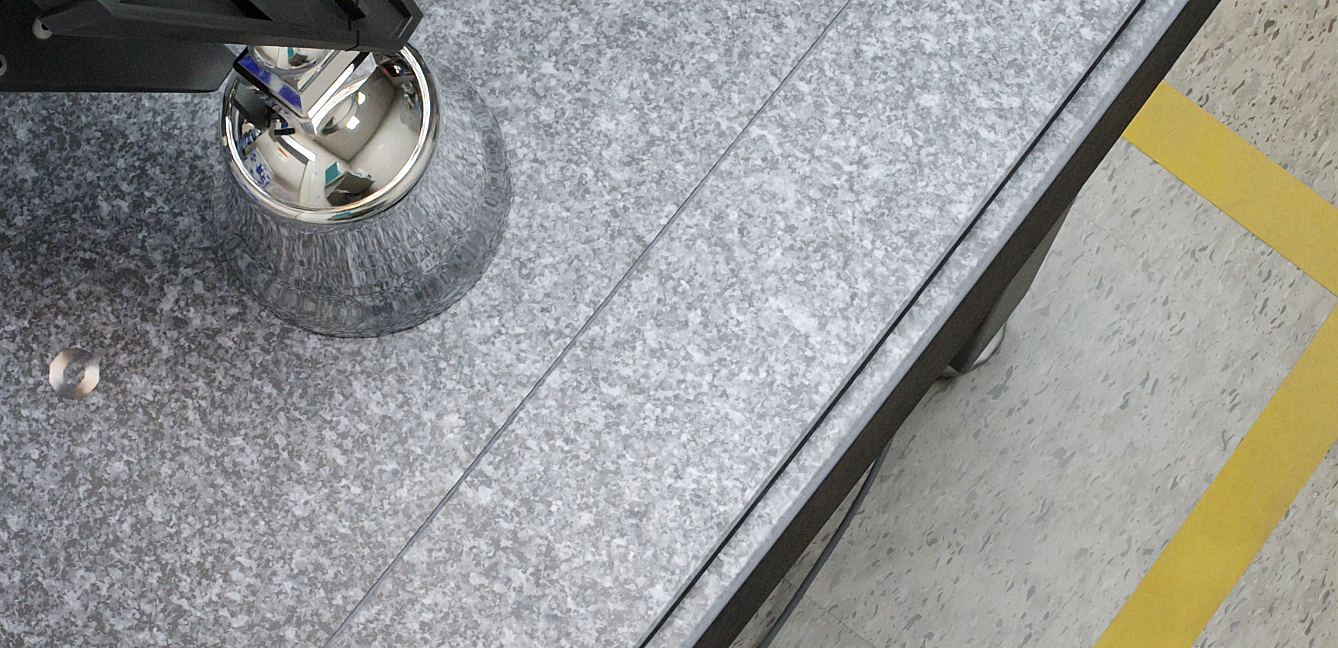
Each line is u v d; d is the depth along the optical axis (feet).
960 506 4.750
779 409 2.016
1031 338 4.835
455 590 1.981
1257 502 4.740
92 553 2.032
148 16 1.520
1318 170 4.919
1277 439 4.772
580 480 2.003
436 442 2.053
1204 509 4.739
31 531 2.037
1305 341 4.825
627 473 2.004
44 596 2.022
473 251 2.064
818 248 2.052
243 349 2.076
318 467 2.049
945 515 4.746
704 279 2.046
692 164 2.113
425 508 2.039
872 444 2.275
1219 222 4.892
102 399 2.066
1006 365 4.821
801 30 2.144
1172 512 4.740
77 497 2.044
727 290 2.043
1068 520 4.739
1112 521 4.737
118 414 2.063
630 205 2.105
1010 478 4.763
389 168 1.891
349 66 1.776
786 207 2.061
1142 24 2.142
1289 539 4.721
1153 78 2.410
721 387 2.022
